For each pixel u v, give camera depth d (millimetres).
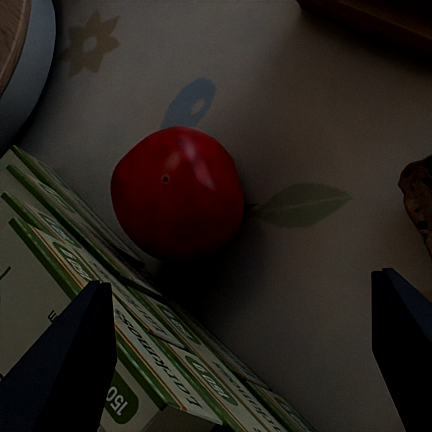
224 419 282
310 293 407
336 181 422
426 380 128
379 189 409
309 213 423
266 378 402
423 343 128
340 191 419
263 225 433
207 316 430
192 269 445
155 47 516
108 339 155
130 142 498
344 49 449
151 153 399
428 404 127
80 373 132
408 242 393
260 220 435
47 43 543
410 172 386
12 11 519
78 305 148
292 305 409
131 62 521
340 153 427
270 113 457
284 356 402
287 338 404
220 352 389
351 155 424
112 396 262
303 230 421
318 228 418
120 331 282
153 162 395
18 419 107
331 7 441
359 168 419
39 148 532
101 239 420
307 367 394
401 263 391
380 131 421
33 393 115
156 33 520
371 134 422
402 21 404
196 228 395
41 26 541
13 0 522
